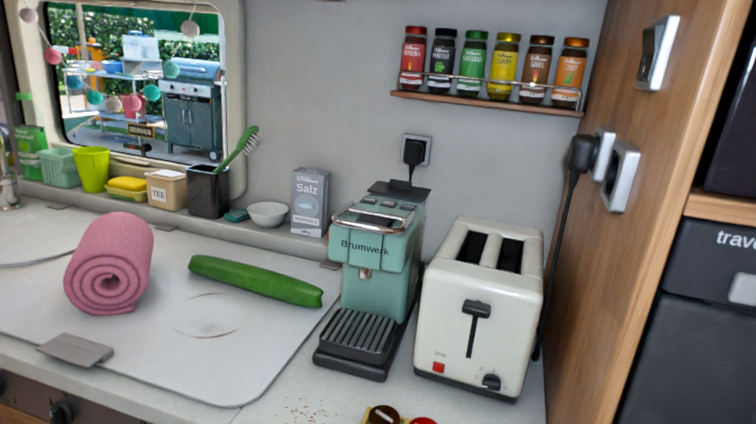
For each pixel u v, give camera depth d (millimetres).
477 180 893
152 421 557
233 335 680
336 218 591
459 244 668
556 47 782
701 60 293
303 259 938
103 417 595
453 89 855
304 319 735
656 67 368
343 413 564
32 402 637
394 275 679
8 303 708
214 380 588
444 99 806
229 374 601
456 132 878
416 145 872
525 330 551
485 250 653
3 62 1146
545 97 811
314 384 608
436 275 572
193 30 931
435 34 800
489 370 584
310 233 973
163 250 923
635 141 413
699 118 295
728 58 281
